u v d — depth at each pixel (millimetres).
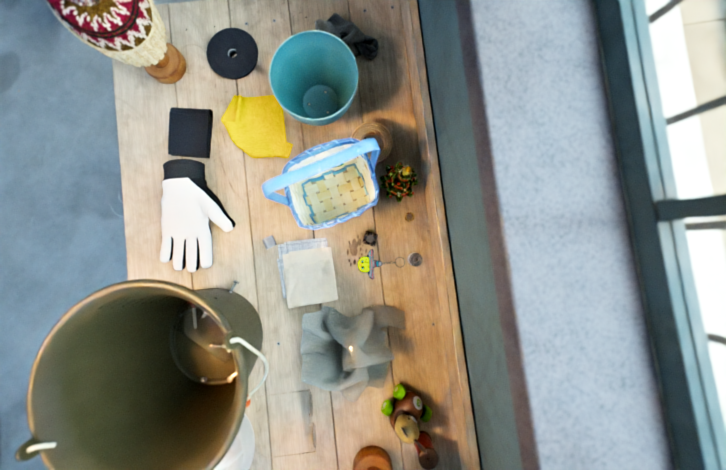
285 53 594
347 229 672
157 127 686
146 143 684
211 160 681
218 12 703
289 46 587
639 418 317
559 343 321
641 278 327
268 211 674
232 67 680
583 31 343
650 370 320
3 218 1536
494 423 487
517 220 330
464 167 487
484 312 474
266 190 447
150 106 689
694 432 294
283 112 689
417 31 622
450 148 541
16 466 1462
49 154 1556
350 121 687
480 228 452
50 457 417
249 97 686
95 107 1572
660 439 315
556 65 341
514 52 342
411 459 641
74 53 1590
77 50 1591
